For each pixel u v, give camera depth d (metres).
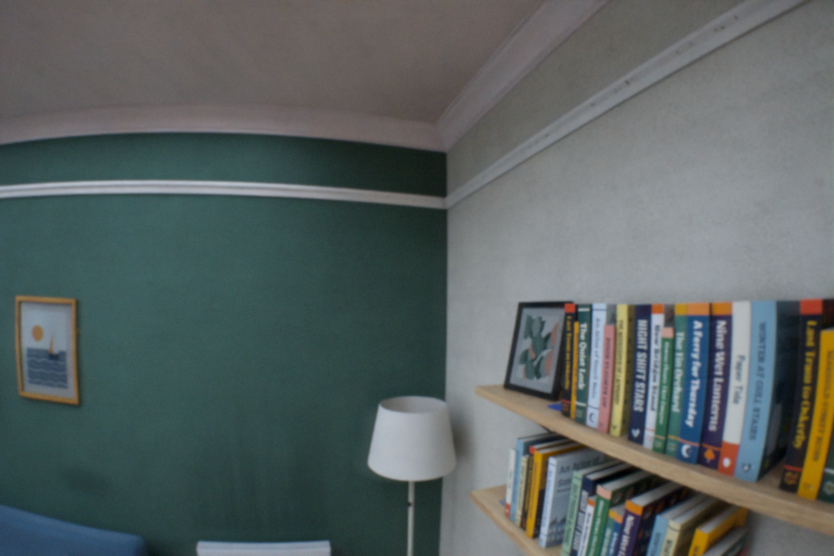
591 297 0.893
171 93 1.332
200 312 1.512
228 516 1.467
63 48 0.844
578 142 0.932
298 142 1.678
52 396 1.238
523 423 1.152
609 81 0.793
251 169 1.609
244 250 1.584
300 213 1.665
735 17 0.408
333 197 1.702
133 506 1.329
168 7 0.832
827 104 0.297
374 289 1.742
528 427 1.122
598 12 0.786
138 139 1.452
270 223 1.624
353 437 1.669
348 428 1.665
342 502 1.629
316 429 1.624
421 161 1.848
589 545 0.561
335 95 1.496
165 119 1.464
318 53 1.192
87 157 1.368
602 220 0.856
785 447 0.331
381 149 1.793
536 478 0.760
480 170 1.519
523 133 1.198
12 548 0.888
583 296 0.922
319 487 1.605
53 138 1.303
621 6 0.703
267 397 1.572
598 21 0.793
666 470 0.421
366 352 1.713
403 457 1.325
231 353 1.541
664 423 0.461
